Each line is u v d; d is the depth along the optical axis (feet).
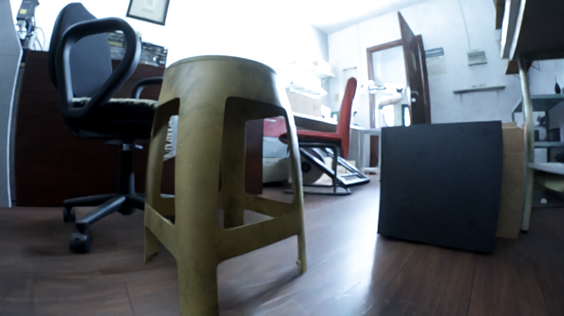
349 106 5.257
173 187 4.077
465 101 7.641
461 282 1.246
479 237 1.625
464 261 1.550
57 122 2.706
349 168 7.259
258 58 9.534
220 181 4.752
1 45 1.798
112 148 3.349
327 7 10.461
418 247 2.044
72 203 2.167
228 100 2.314
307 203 4.507
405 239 2.314
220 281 1.540
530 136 1.777
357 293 1.373
